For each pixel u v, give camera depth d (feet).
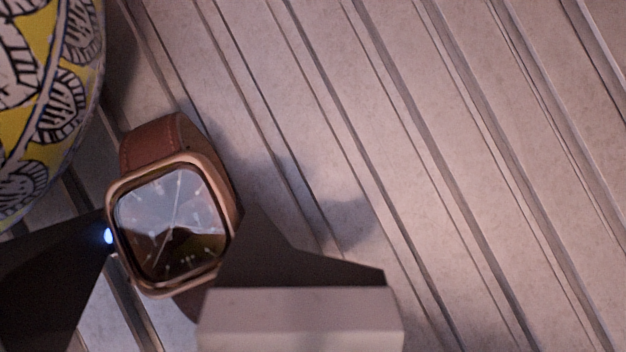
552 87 0.653
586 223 0.644
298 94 0.648
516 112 0.650
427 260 0.640
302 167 0.644
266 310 0.244
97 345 0.632
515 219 0.644
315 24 0.652
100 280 0.636
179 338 0.634
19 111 0.352
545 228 0.662
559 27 0.655
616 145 0.649
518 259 0.642
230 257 0.310
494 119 0.652
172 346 0.633
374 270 0.289
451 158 0.646
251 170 0.643
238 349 0.235
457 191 0.648
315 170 0.644
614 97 0.682
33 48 0.348
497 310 0.639
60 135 0.415
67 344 0.355
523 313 0.640
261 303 0.249
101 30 0.454
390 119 0.648
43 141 0.393
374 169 0.646
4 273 0.284
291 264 0.298
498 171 0.646
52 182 0.467
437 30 0.686
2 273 0.284
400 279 0.639
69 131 0.429
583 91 0.651
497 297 0.678
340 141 0.685
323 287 0.273
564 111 0.653
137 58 0.648
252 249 0.326
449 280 0.640
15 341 0.292
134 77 0.647
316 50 0.651
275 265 0.296
